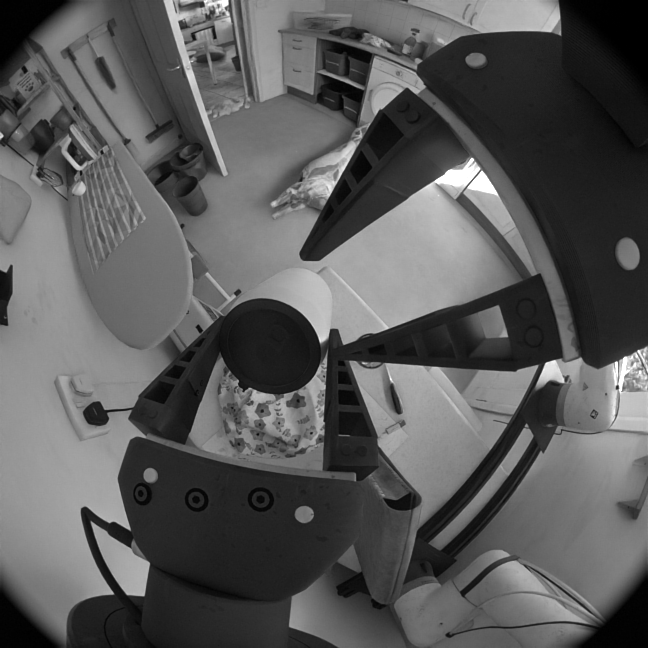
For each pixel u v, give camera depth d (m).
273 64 1.339
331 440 0.081
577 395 0.340
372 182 0.064
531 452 0.457
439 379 0.529
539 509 0.347
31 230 0.300
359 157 0.064
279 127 1.673
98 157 0.570
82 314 0.466
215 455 0.078
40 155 0.330
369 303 1.421
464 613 0.145
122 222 0.502
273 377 0.132
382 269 1.464
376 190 0.067
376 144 0.061
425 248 1.515
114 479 0.258
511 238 1.374
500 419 0.812
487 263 1.542
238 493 0.057
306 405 0.465
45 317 0.299
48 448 0.162
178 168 1.279
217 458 0.077
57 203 0.497
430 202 1.598
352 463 0.074
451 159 0.055
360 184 0.067
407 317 1.421
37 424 0.164
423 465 0.475
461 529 0.439
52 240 0.416
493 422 0.896
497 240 1.551
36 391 0.196
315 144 1.642
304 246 0.104
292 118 1.710
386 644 0.189
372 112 1.415
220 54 1.966
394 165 0.057
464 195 1.519
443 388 0.526
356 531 0.054
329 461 0.076
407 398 0.501
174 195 1.231
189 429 0.098
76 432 0.244
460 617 0.141
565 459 0.394
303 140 1.646
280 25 0.867
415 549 0.388
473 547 0.429
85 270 0.476
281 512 0.054
